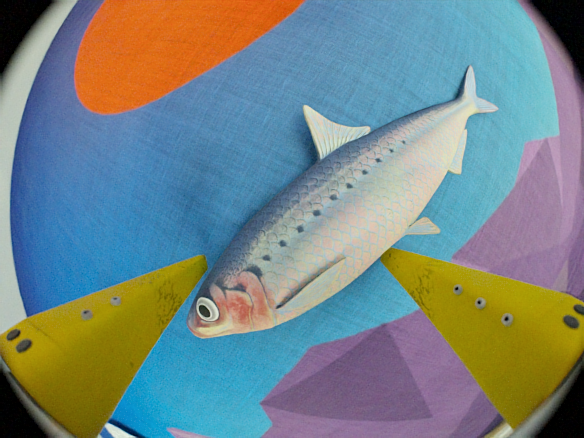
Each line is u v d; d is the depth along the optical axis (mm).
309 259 70
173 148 103
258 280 72
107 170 108
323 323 112
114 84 98
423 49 83
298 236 72
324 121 82
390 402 123
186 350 125
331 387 121
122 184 108
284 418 132
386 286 107
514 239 95
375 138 78
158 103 99
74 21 82
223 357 123
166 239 111
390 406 124
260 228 76
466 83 80
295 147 99
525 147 84
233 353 121
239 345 119
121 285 51
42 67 94
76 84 98
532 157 84
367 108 93
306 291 69
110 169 108
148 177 106
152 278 60
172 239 111
